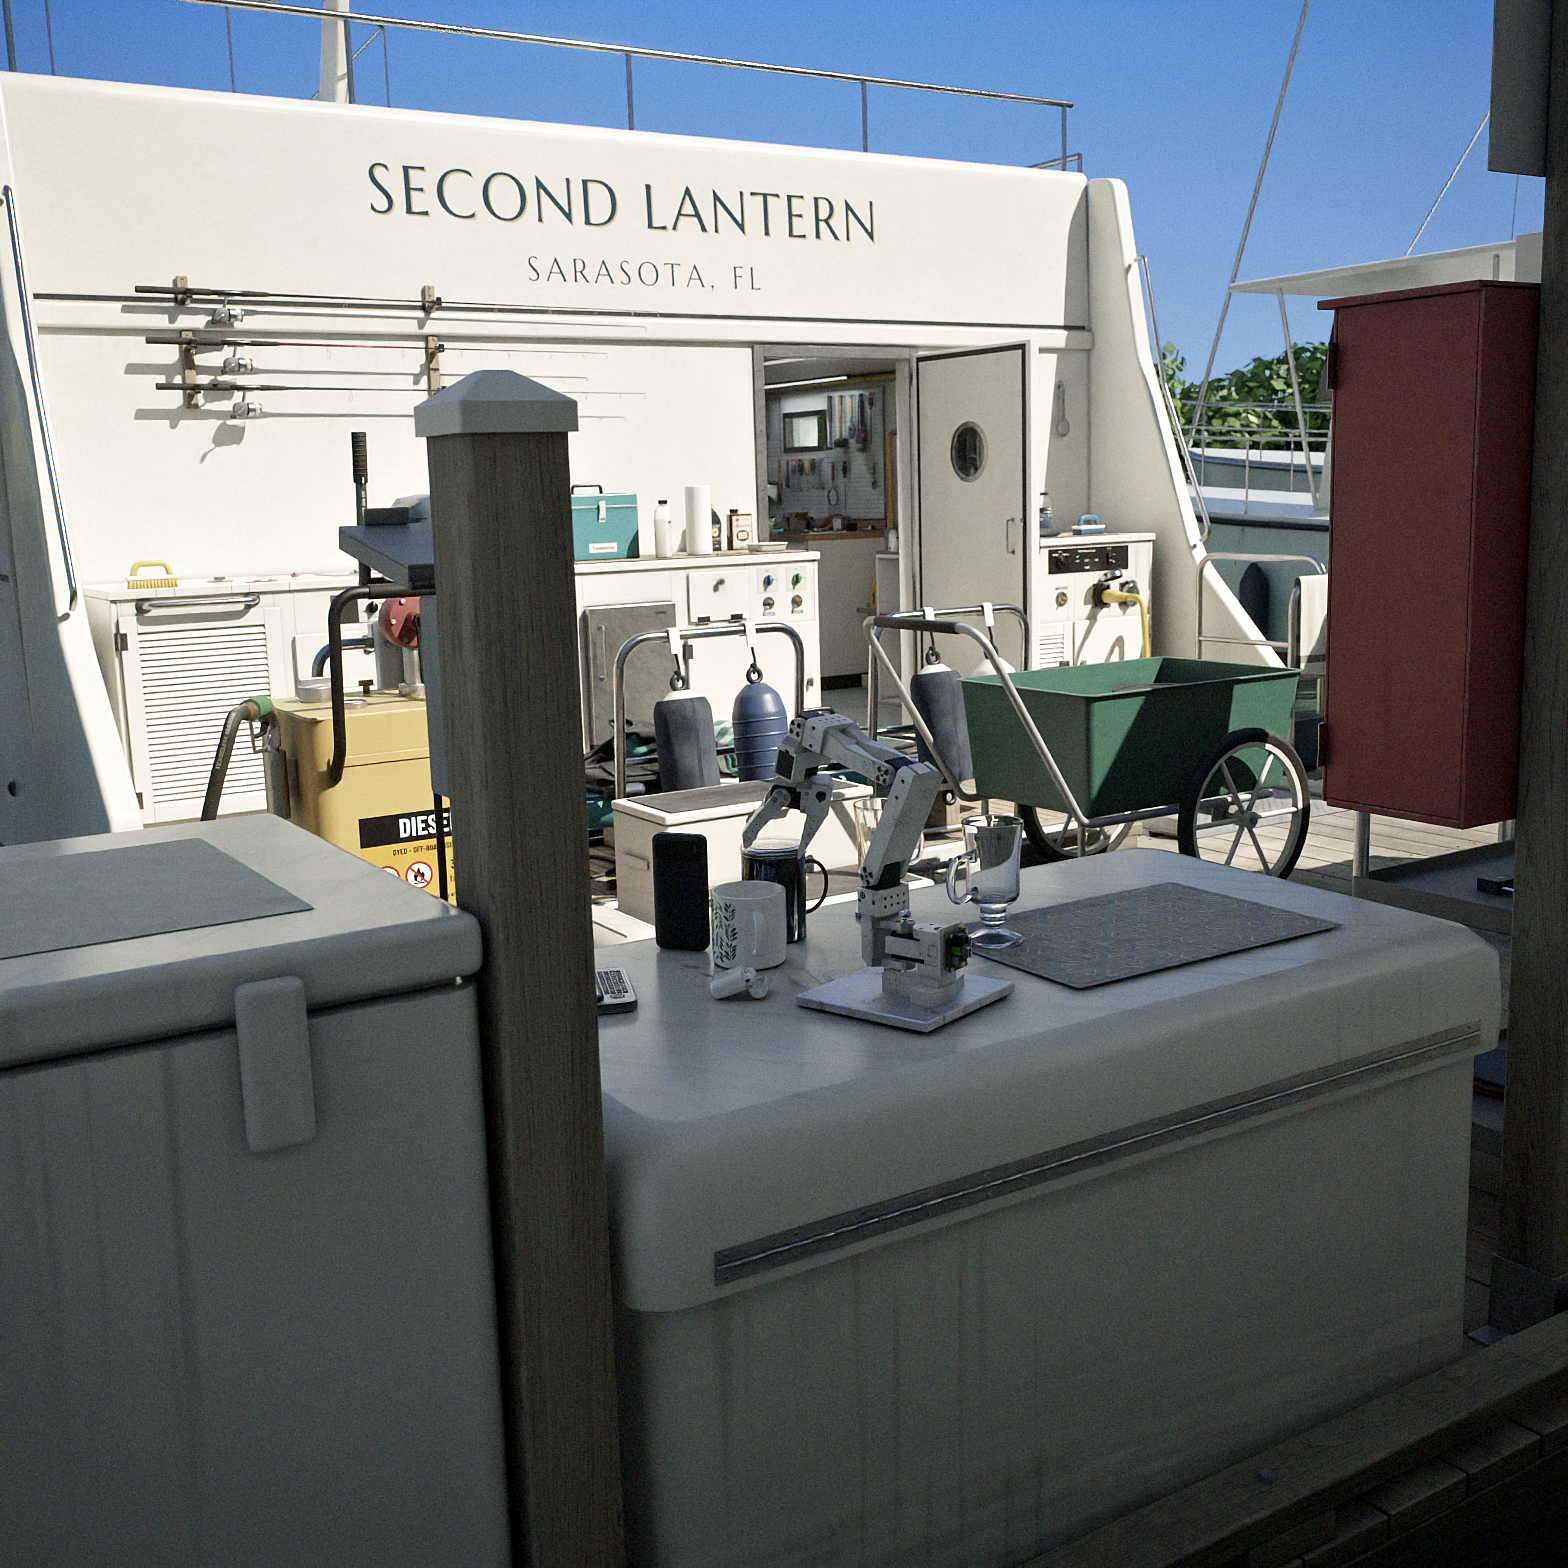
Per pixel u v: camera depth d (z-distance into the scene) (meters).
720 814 4.192
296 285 6.385
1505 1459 2.063
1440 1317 2.149
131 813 5.114
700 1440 1.553
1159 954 1.995
